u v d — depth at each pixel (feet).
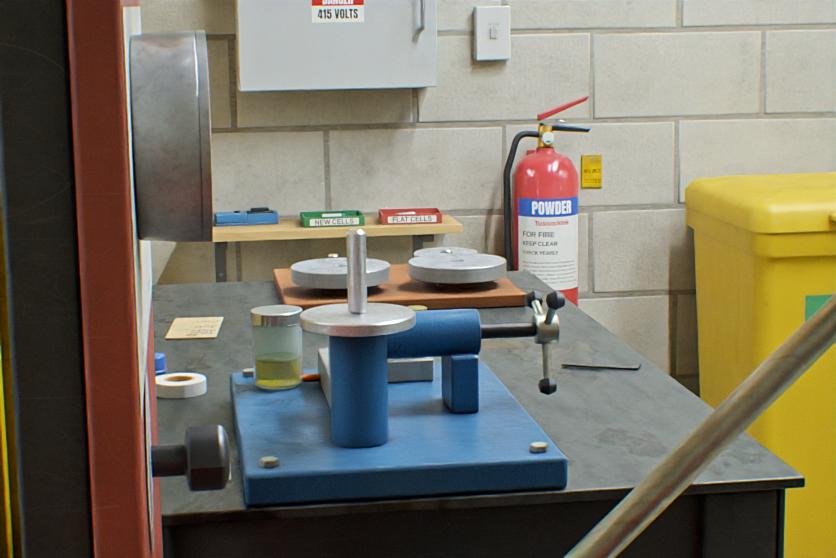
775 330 10.531
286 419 4.673
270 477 4.146
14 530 4.906
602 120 11.906
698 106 11.991
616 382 5.457
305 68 11.123
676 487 3.248
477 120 11.761
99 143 2.483
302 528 4.257
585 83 11.834
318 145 11.622
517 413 4.703
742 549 4.409
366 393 4.336
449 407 4.742
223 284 7.476
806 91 12.094
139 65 2.704
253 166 11.578
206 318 6.635
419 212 11.650
